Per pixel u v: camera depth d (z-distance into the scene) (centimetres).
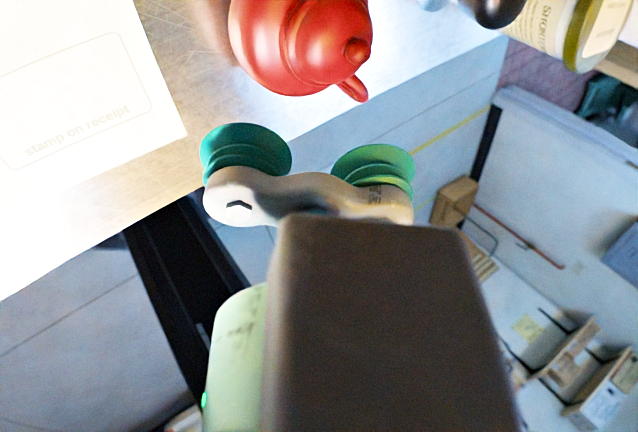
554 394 250.3
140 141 23.0
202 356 69.2
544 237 265.6
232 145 11.1
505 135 245.2
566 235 245.5
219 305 78.7
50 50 16.5
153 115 22.4
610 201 200.9
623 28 28.0
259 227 180.6
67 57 17.2
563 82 295.2
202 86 23.2
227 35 21.9
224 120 25.9
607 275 230.2
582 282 254.3
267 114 27.8
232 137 11.4
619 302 231.5
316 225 5.2
